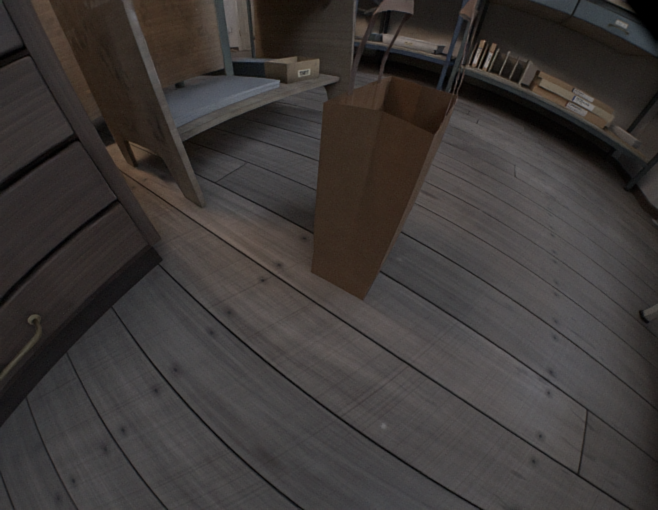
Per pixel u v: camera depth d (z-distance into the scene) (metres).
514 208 0.605
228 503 0.257
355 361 0.371
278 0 0.617
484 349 0.372
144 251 0.397
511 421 0.299
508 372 0.345
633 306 0.402
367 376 0.357
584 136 1.169
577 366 0.335
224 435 0.309
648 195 0.724
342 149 0.236
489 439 0.289
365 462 0.289
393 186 0.234
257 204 0.582
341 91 0.805
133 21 0.228
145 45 0.266
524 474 0.250
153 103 0.357
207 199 0.595
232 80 0.660
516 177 0.720
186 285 0.450
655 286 0.440
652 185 0.698
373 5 1.483
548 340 0.371
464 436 0.297
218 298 0.434
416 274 0.462
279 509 0.255
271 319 0.412
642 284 0.446
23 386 0.296
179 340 0.389
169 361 0.368
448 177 0.671
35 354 0.281
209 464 0.285
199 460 0.287
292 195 0.595
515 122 1.185
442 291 0.440
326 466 0.288
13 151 0.150
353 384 0.351
